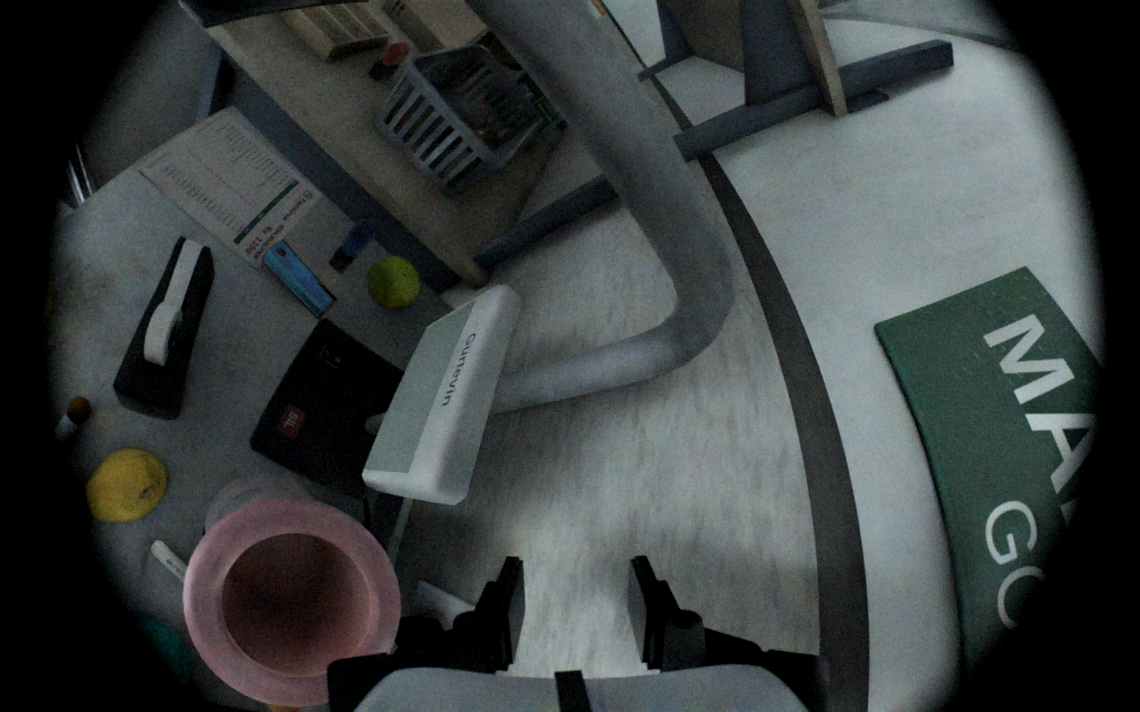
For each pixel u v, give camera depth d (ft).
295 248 1.028
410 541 0.865
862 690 0.166
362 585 0.454
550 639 0.467
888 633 0.198
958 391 0.287
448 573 0.704
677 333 0.412
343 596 0.483
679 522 0.501
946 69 0.563
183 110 1.696
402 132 1.325
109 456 0.276
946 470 0.252
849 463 0.383
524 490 0.750
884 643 0.192
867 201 0.606
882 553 0.273
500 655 0.243
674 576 0.442
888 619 0.211
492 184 2.031
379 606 0.424
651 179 0.248
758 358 0.598
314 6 0.891
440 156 1.660
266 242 0.910
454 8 1.453
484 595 0.322
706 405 0.612
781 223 0.759
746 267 0.752
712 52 1.913
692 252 0.298
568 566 0.559
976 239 0.362
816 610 0.284
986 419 0.235
